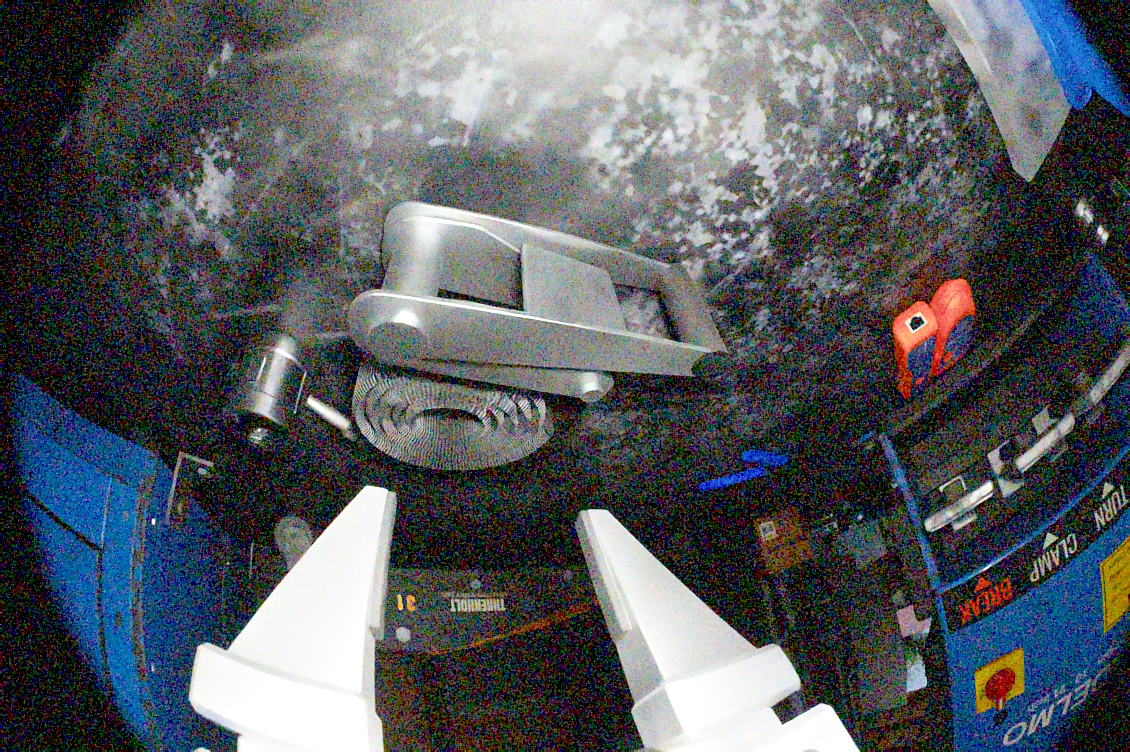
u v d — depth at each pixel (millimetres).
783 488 558
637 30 78
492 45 76
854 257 165
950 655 206
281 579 265
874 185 128
